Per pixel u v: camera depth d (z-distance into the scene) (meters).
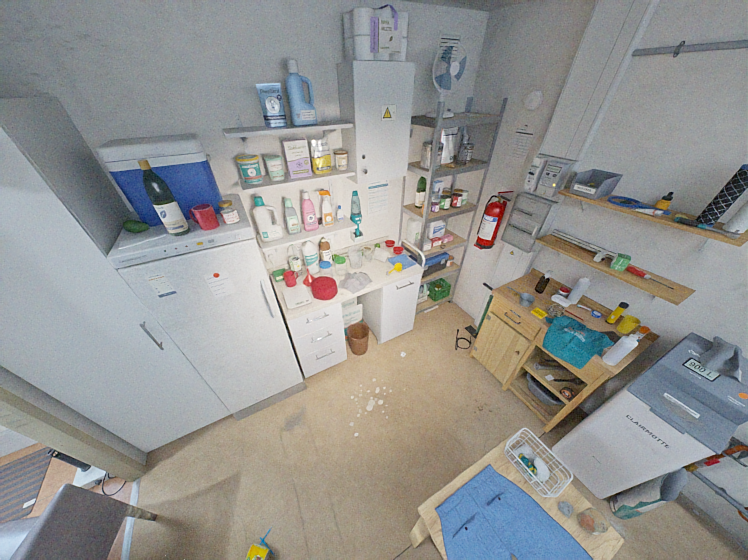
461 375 2.240
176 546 1.428
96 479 1.620
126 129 1.213
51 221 0.887
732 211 1.102
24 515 1.537
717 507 1.450
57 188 0.875
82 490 1.129
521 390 1.975
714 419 1.102
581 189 1.404
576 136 1.450
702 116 1.095
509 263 2.097
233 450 1.803
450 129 1.868
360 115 1.470
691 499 1.547
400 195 2.204
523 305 1.711
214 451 1.800
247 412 1.952
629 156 1.330
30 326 1.025
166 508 1.558
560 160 1.545
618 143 1.351
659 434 1.164
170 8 1.080
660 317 1.417
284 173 1.627
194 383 1.591
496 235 2.124
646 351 1.520
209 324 1.344
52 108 1.004
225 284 1.263
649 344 1.454
